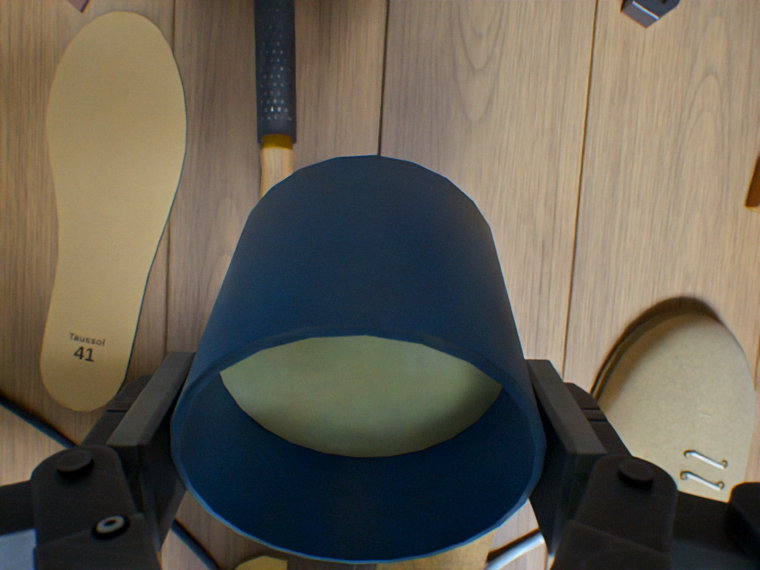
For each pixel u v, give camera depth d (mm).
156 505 102
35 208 401
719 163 414
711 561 85
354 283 97
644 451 377
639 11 388
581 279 419
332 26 396
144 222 401
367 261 101
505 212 412
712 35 405
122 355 409
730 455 374
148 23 389
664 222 417
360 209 116
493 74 403
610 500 86
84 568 65
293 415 140
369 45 398
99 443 103
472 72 402
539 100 405
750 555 82
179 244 407
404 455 148
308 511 135
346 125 403
